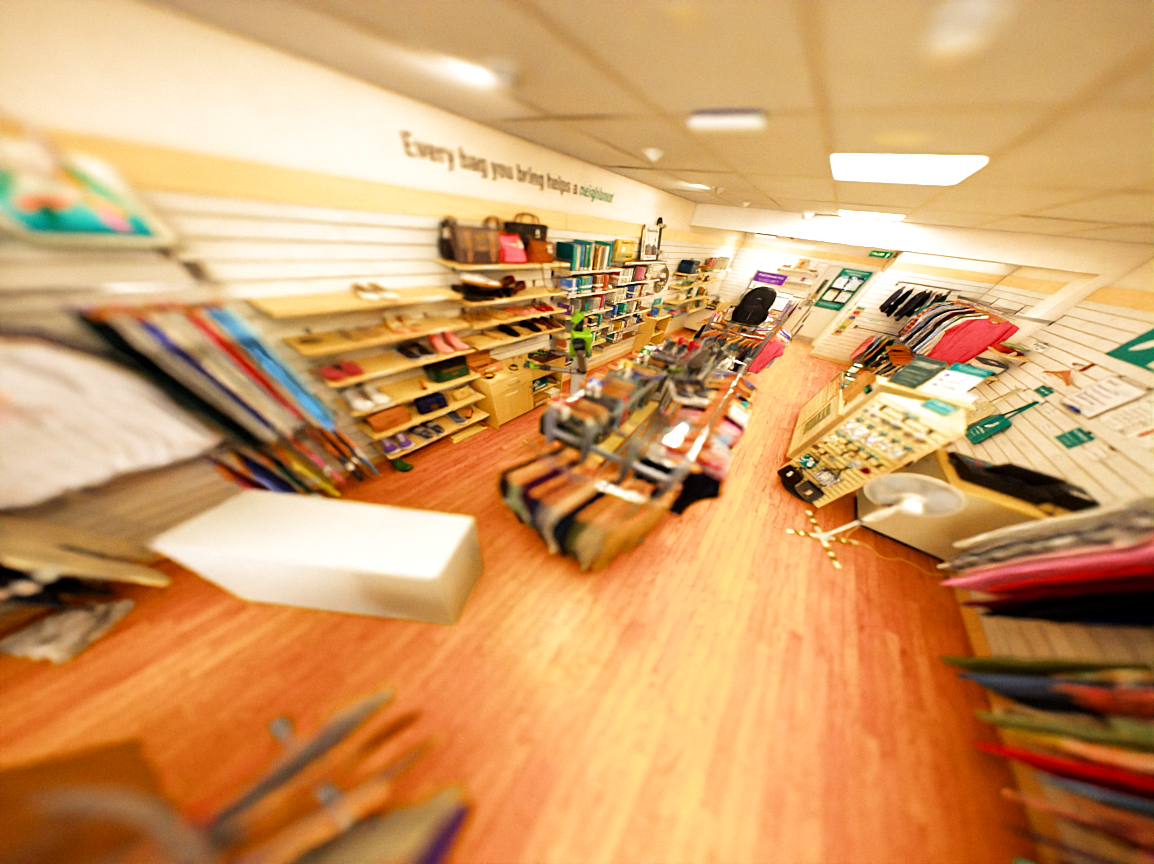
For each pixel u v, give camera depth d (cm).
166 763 109.5
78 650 130.1
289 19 83.8
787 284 658.4
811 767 127.5
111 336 97.6
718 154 158.3
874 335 533.9
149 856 46.4
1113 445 183.2
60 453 95.6
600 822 109.6
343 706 126.7
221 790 106.1
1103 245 256.8
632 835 108.0
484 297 198.9
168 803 82.9
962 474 190.0
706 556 206.3
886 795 123.2
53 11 76.7
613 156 196.6
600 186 251.5
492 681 138.9
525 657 147.8
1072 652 142.1
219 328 102.6
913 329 423.2
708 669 152.3
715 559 205.1
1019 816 122.6
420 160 150.7
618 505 124.7
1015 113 82.0
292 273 138.3
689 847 107.3
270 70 104.7
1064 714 107.6
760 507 250.8
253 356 117.8
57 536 117.4
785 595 189.5
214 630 142.8
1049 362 265.4
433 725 125.1
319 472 193.1
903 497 174.3
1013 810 123.8
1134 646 128.4
